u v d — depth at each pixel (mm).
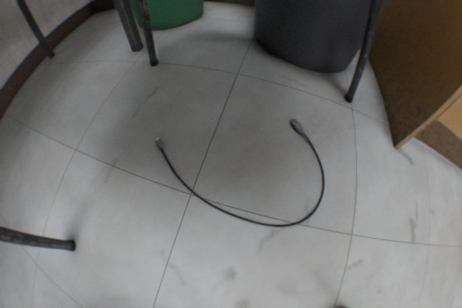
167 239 286
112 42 544
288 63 462
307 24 326
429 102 224
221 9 621
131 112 392
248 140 360
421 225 269
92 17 734
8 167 333
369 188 316
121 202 309
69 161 343
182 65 455
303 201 311
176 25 545
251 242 285
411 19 230
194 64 455
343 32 308
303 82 431
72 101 422
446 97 169
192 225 296
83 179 326
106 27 621
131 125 377
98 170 335
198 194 318
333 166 337
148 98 408
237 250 280
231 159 344
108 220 294
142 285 250
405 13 247
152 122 379
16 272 210
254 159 344
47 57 587
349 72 465
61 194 310
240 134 365
